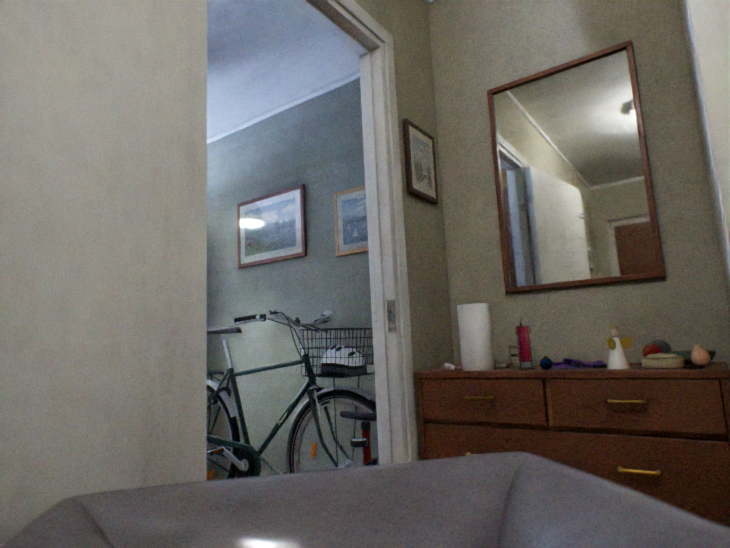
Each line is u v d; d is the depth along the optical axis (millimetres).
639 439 1307
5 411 639
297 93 3080
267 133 3310
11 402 647
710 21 1115
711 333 1540
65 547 503
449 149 2148
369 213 1808
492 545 629
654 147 1682
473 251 2035
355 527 605
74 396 725
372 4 1848
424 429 1683
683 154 1630
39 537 503
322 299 2883
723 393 1213
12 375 651
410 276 1823
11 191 675
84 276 759
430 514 635
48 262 711
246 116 3351
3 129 674
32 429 667
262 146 3327
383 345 1703
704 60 1114
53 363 702
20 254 677
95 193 792
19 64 704
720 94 1090
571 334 1781
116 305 805
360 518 616
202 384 960
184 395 916
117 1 873
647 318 1646
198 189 1008
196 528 592
